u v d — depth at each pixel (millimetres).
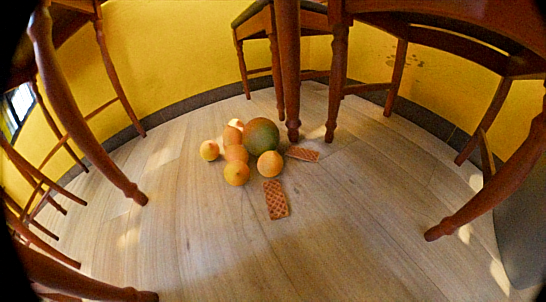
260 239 216
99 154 131
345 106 630
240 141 364
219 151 380
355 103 661
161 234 202
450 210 183
